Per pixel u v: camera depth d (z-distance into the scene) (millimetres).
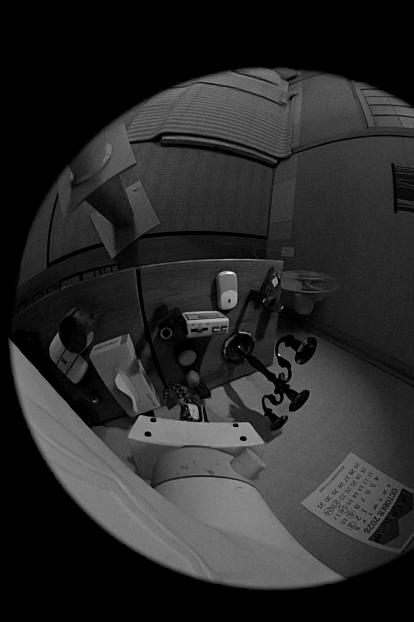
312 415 479
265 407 453
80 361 190
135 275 262
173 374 414
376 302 736
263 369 439
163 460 62
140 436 76
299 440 392
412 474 210
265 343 621
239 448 108
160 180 539
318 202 808
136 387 297
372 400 530
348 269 814
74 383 171
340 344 913
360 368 725
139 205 541
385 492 191
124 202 315
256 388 578
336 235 804
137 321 300
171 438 91
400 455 290
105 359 225
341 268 846
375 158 406
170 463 60
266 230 1216
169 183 591
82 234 345
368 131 290
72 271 384
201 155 584
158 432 92
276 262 504
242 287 464
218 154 644
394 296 650
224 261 395
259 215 1112
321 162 655
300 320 1177
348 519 149
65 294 136
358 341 855
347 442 376
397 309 652
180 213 755
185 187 675
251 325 543
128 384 279
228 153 676
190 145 482
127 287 257
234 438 118
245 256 1206
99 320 227
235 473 69
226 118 382
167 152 426
